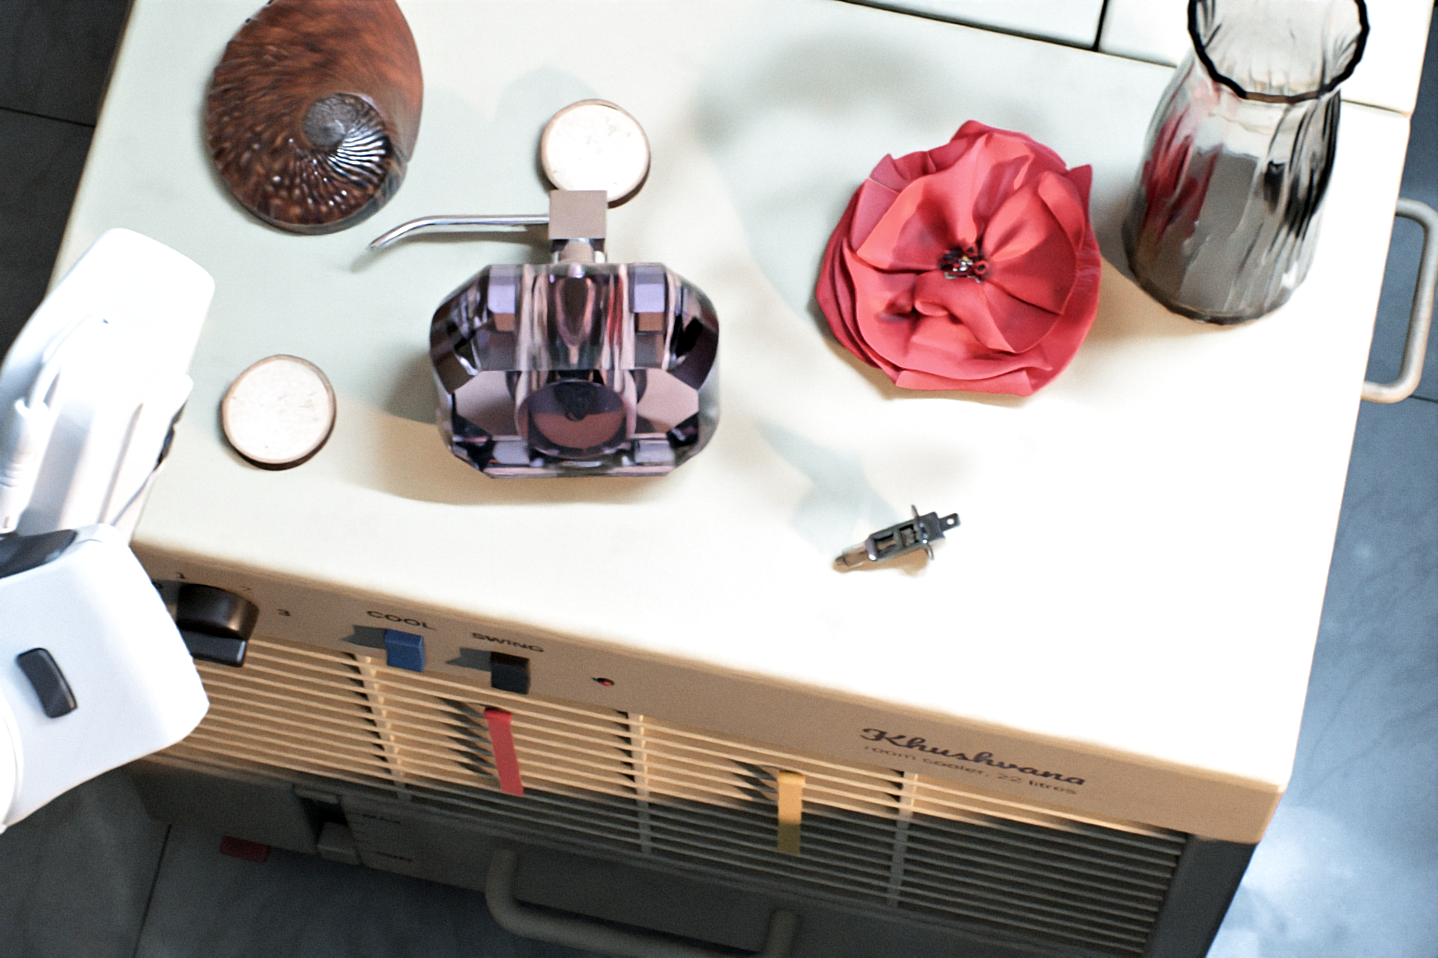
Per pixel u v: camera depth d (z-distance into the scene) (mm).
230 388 1687
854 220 1690
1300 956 2182
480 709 1812
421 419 1689
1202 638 1655
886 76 1738
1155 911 1885
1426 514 2264
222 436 1687
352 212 1705
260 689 1858
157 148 1730
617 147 1721
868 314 1688
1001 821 1793
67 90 2354
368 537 1672
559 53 1743
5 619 1133
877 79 1738
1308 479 1678
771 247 1713
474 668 1738
